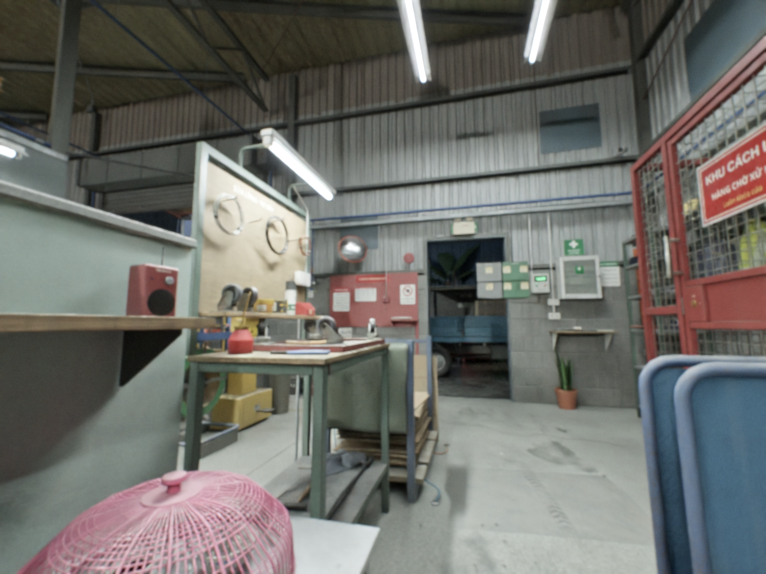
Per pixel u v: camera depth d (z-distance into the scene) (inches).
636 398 138.65
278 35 196.45
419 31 122.85
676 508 24.88
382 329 183.39
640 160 77.28
